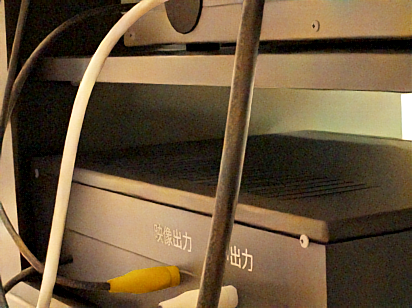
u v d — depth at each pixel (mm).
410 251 472
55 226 472
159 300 594
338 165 634
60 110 777
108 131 797
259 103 861
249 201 515
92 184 663
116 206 634
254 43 337
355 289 459
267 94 865
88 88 475
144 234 603
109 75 630
